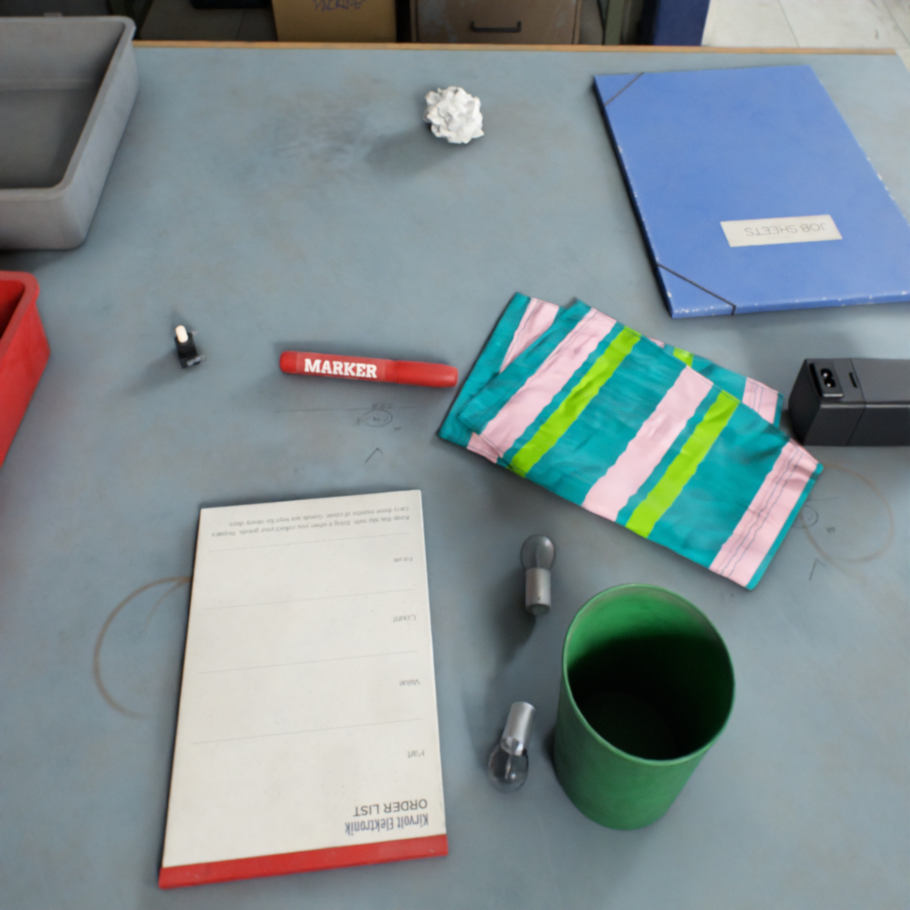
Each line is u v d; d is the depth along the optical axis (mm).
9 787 459
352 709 480
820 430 584
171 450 593
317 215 747
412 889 431
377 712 479
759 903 429
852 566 543
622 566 542
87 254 714
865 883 434
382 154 801
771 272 695
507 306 681
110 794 457
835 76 888
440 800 451
